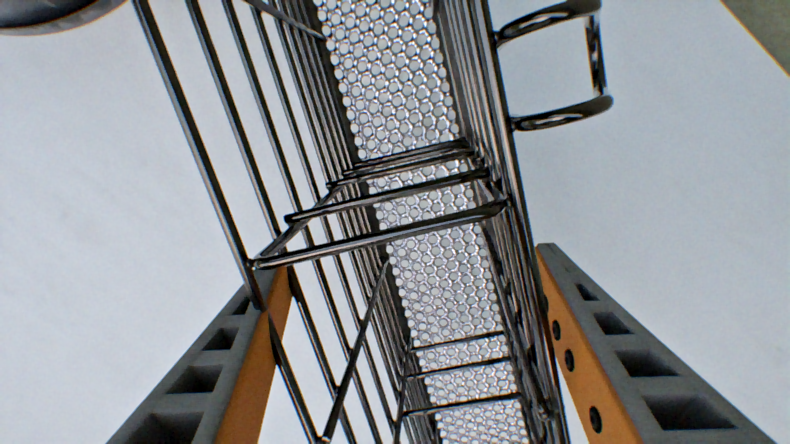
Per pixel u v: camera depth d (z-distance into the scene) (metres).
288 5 0.144
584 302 0.077
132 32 0.262
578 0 0.054
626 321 0.072
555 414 0.079
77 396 0.292
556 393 0.077
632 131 0.271
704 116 0.270
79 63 0.264
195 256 0.280
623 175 0.275
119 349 0.288
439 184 0.089
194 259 0.280
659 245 0.281
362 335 0.128
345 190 0.162
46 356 0.288
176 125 0.269
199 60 0.264
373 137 0.180
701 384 0.061
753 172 0.275
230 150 0.271
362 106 0.268
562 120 0.058
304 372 0.291
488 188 0.080
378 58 0.170
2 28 0.247
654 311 0.287
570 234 0.279
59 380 0.291
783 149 0.273
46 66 0.264
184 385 0.069
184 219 0.277
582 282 0.082
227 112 0.086
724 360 0.291
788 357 0.291
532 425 0.129
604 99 0.058
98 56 0.263
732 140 0.272
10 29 0.248
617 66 0.266
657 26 0.263
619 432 0.059
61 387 0.291
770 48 0.608
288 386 0.085
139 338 0.287
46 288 0.282
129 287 0.283
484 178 0.088
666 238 0.280
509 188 0.067
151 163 0.272
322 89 0.161
